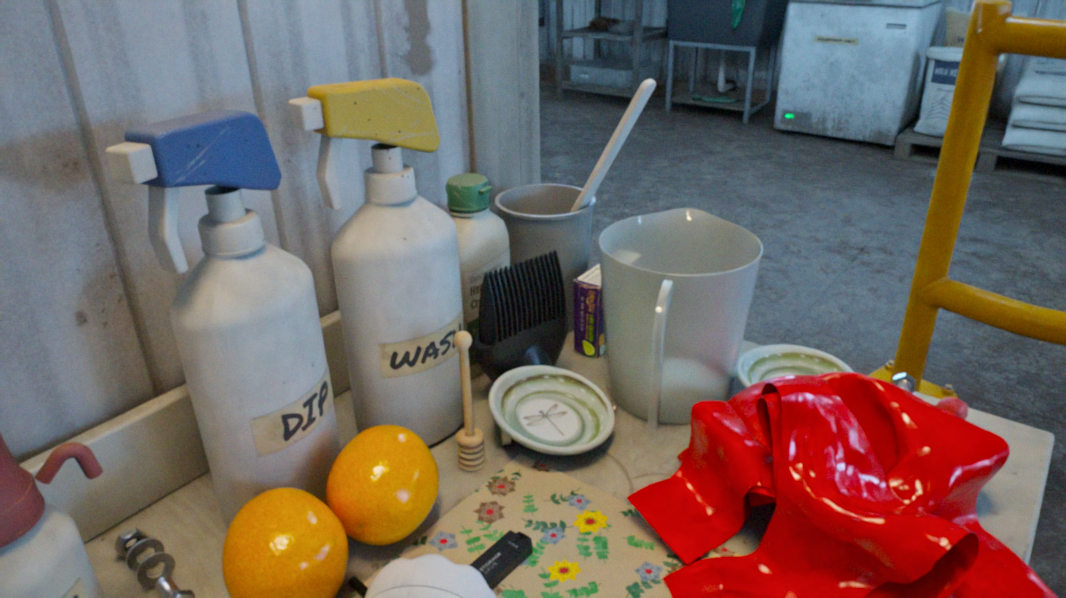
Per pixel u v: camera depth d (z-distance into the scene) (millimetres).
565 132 4925
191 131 379
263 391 438
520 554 462
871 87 4382
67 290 458
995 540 472
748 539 483
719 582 437
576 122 5165
